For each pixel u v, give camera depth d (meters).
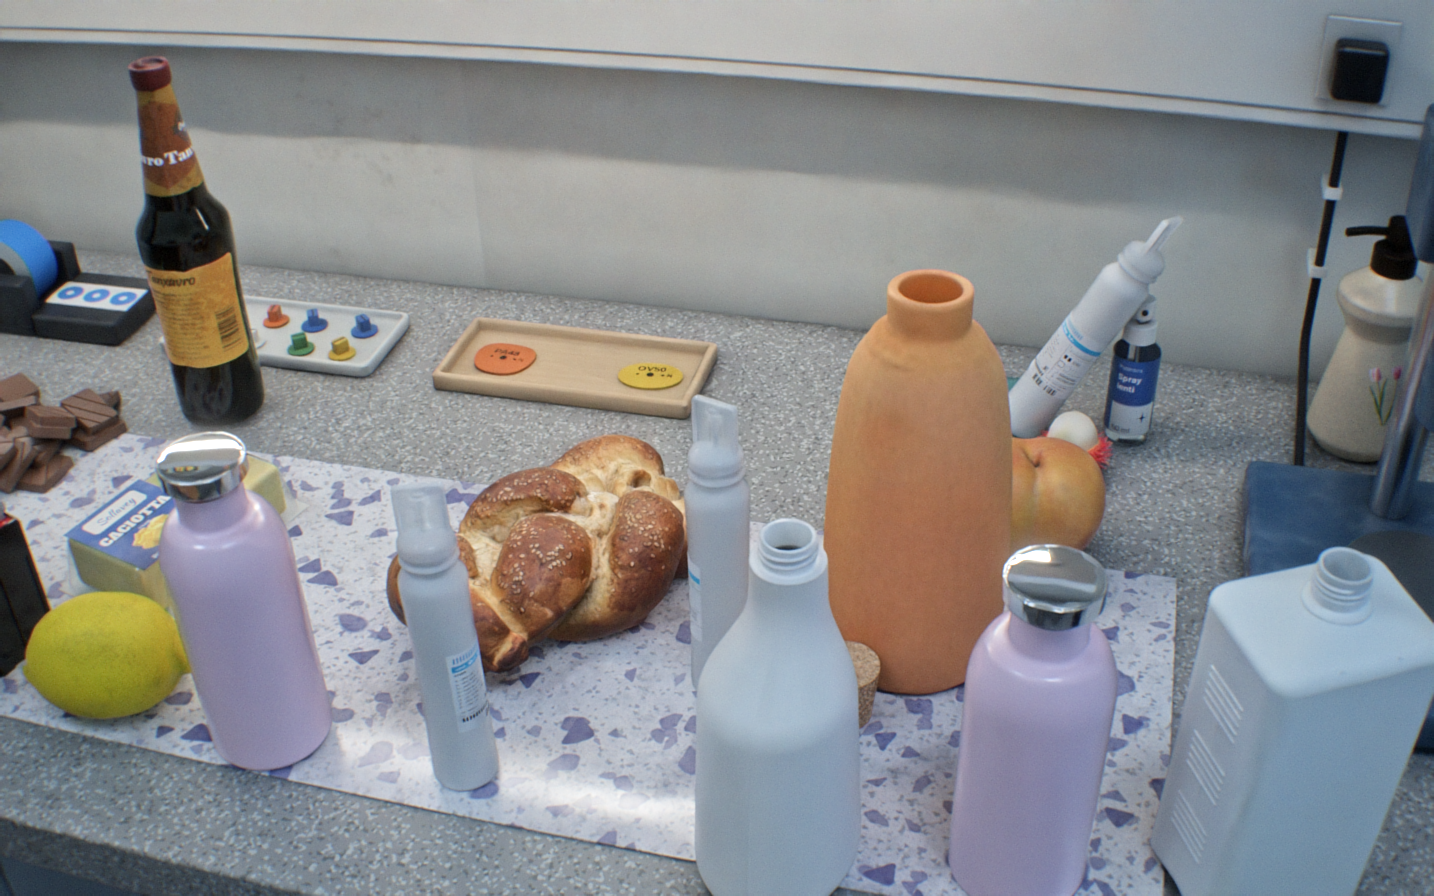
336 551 1.008
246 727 0.822
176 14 1.168
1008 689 0.679
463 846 0.802
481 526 0.941
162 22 1.175
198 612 0.777
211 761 0.853
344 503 1.051
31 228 1.263
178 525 0.776
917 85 1.055
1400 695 0.652
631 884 0.780
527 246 1.269
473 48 1.123
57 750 0.862
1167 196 1.105
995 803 0.713
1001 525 0.834
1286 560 0.923
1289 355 1.150
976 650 0.702
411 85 1.211
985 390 0.787
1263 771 0.661
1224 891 0.712
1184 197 1.102
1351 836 0.710
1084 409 1.127
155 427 1.138
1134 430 1.076
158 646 0.857
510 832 0.810
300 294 1.301
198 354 1.090
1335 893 0.738
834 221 1.186
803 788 0.704
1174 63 0.999
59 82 1.293
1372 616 0.650
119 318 1.235
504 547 0.904
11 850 0.838
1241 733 0.667
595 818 0.815
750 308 1.249
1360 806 0.696
